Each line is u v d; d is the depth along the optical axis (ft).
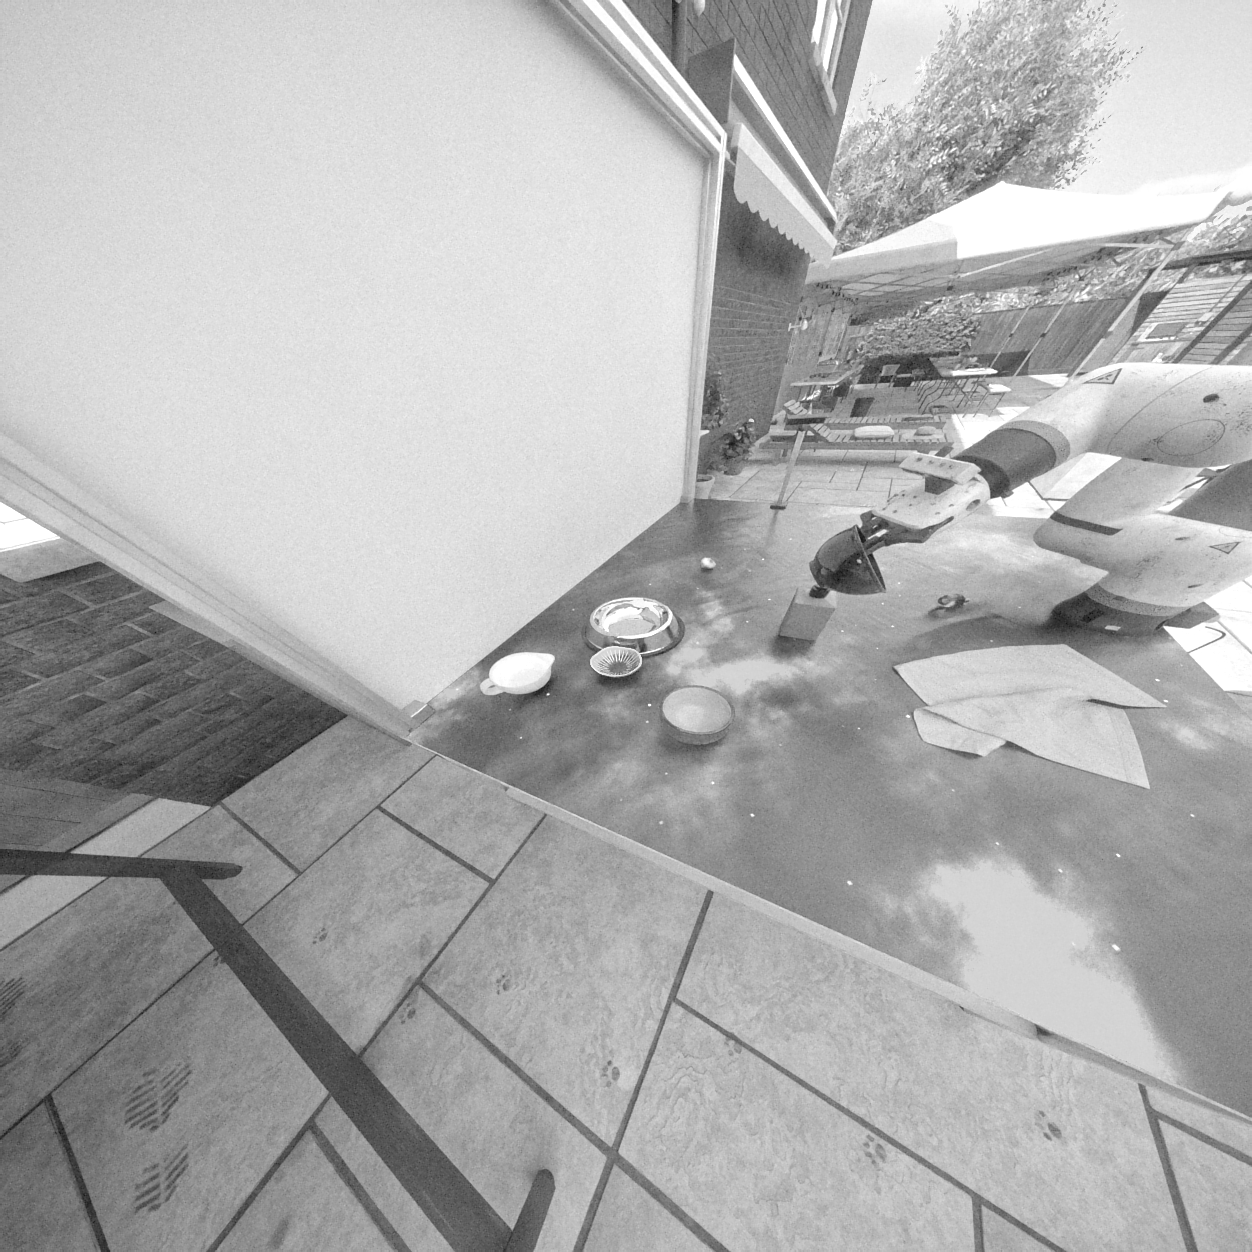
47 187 0.807
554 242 1.954
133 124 0.865
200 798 4.169
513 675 2.470
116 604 3.098
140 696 3.436
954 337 34.207
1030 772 1.692
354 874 3.573
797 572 3.353
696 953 2.906
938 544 3.586
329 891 3.468
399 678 2.100
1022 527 3.747
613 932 3.054
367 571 1.721
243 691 4.118
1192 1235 1.877
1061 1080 2.289
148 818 4.224
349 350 1.367
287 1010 2.365
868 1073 2.367
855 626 2.654
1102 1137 2.119
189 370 1.064
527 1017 2.691
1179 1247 1.854
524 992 2.800
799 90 9.203
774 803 1.666
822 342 27.014
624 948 2.965
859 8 10.210
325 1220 2.093
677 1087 2.380
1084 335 31.077
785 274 13.364
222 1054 2.656
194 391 1.086
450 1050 2.588
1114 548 2.223
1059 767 1.700
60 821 3.839
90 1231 2.124
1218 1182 1.983
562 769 1.890
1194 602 2.115
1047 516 8.973
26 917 3.483
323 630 1.645
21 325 0.836
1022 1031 2.046
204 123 0.944
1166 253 60.526
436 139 1.366
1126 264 62.098
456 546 2.114
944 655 2.341
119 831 4.121
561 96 1.709
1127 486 2.128
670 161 2.508
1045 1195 1.991
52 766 3.147
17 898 3.627
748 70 7.275
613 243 2.324
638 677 2.398
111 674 3.227
